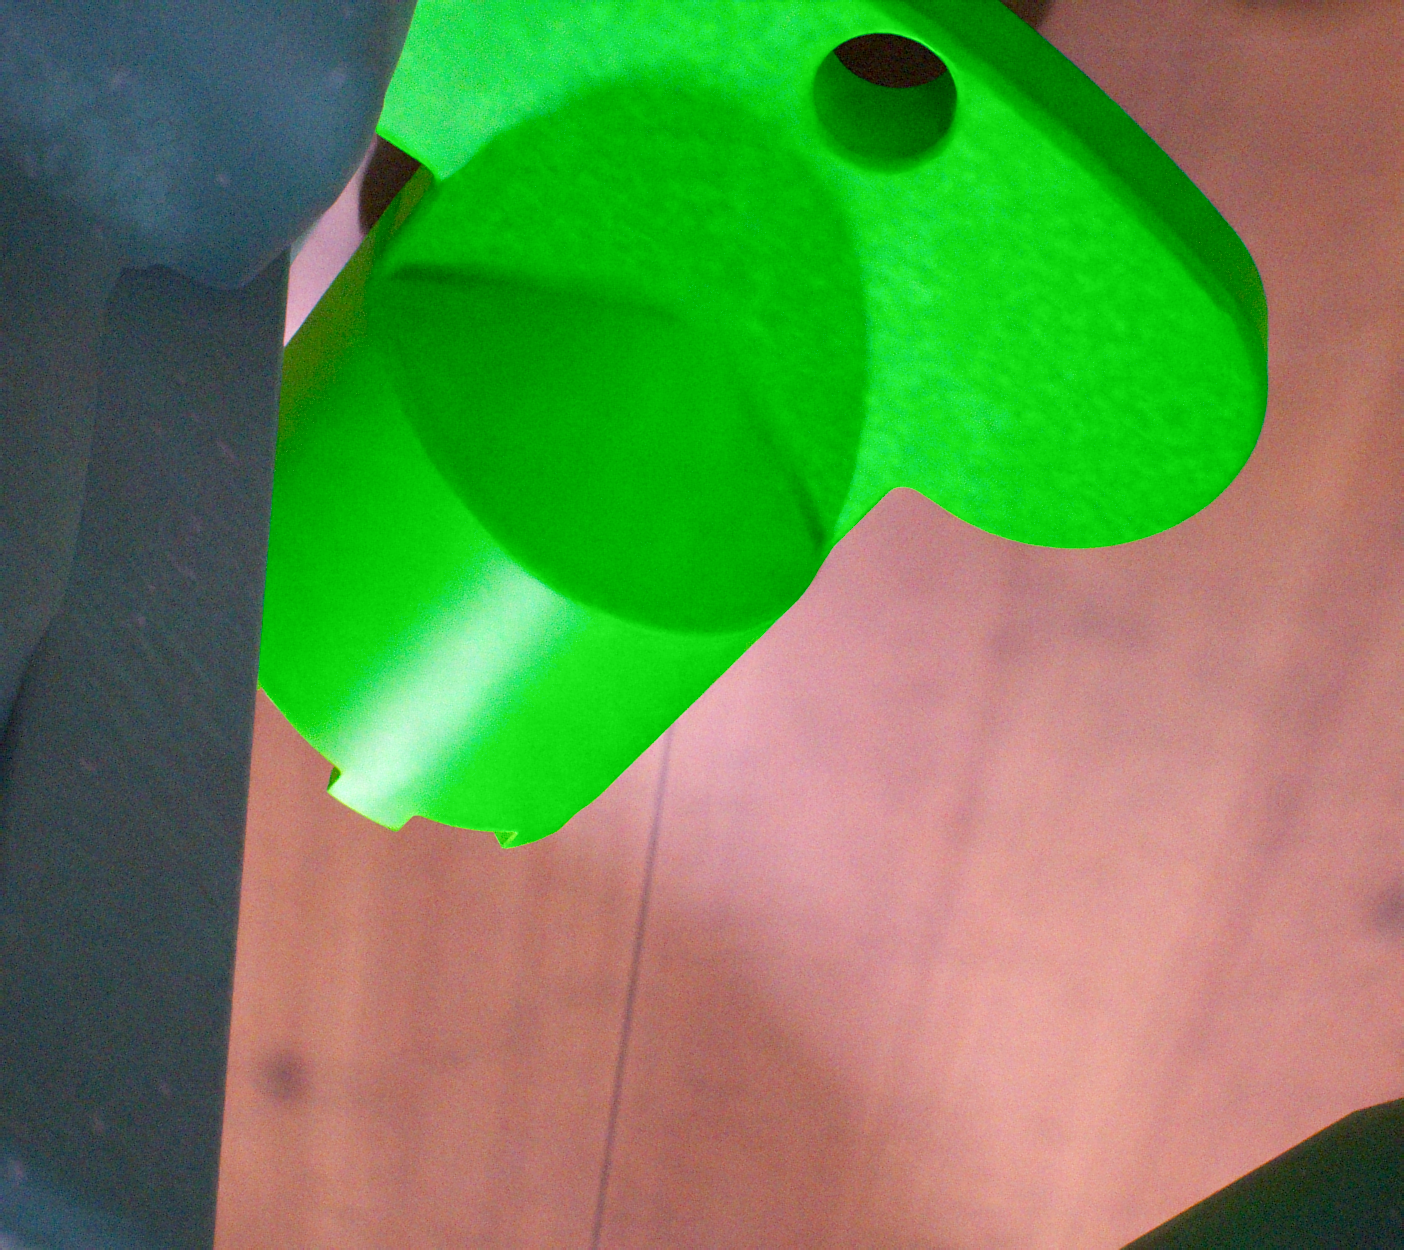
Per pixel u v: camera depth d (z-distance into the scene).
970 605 0.137
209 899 0.053
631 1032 0.164
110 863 0.051
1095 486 0.113
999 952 0.154
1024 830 0.148
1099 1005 0.156
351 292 0.113
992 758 0.144
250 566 0.060
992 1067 0.161
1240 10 0.113
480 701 0.114
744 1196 0.174
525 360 0.109
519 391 0.109
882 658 0.141
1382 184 0.118
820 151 0.104
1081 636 0.138
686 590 0.111
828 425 0.113
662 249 0.108
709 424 0.110
